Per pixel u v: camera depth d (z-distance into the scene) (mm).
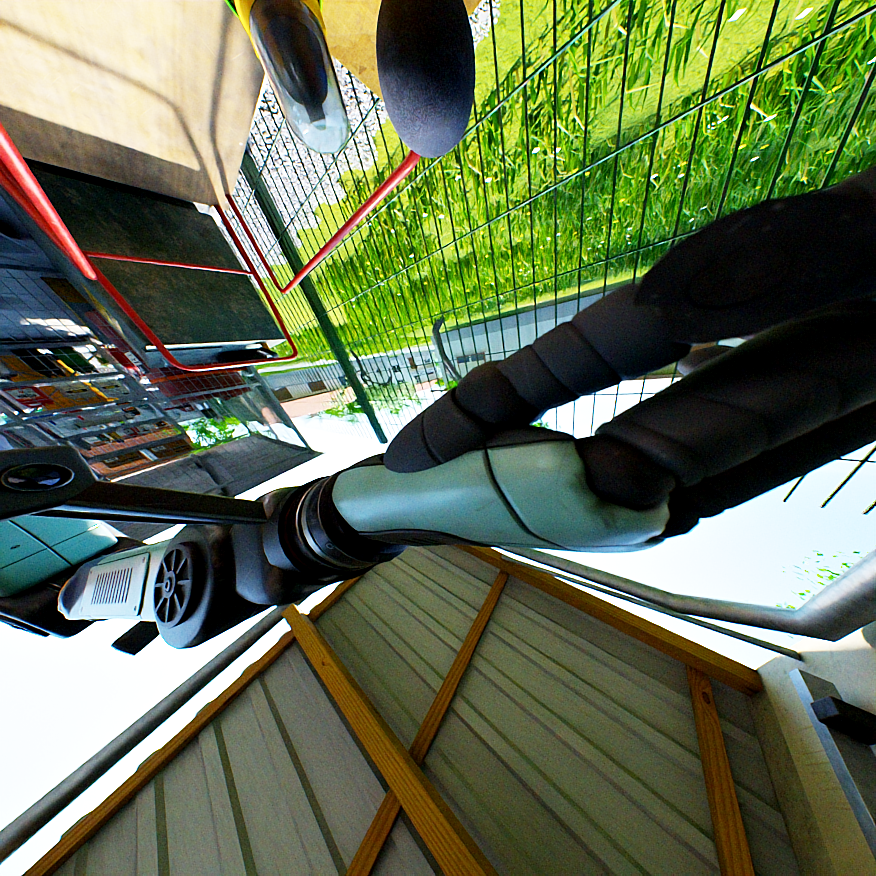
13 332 2044
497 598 1367
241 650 1214
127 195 846
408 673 1142
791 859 663
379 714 973
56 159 635
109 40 450
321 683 1138
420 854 722
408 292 2763
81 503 70
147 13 427
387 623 1362
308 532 85
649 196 1606
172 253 943
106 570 171
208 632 92
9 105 514
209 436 14968
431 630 1293
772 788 764
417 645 1245
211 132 637
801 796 662
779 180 1627
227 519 89
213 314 1057
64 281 1285
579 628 1231
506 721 963
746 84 932
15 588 218
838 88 894
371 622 1363
